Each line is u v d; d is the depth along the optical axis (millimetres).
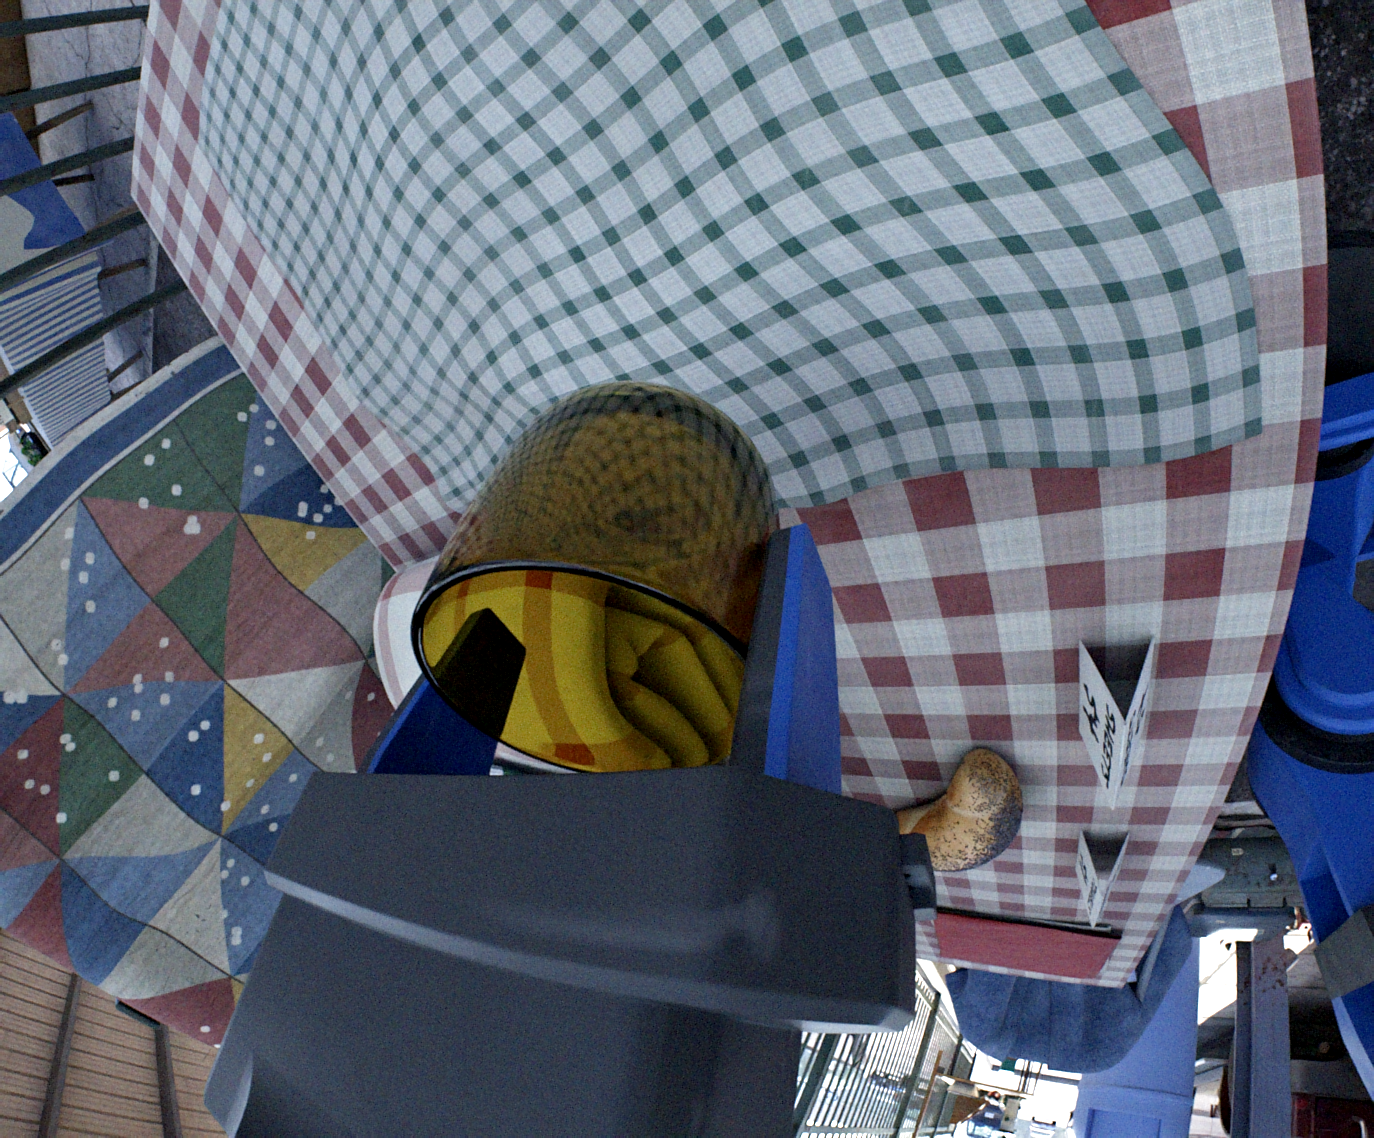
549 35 131
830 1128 1771
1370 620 222
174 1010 311
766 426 211
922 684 275
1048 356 144
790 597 89
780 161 140
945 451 184
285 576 478
